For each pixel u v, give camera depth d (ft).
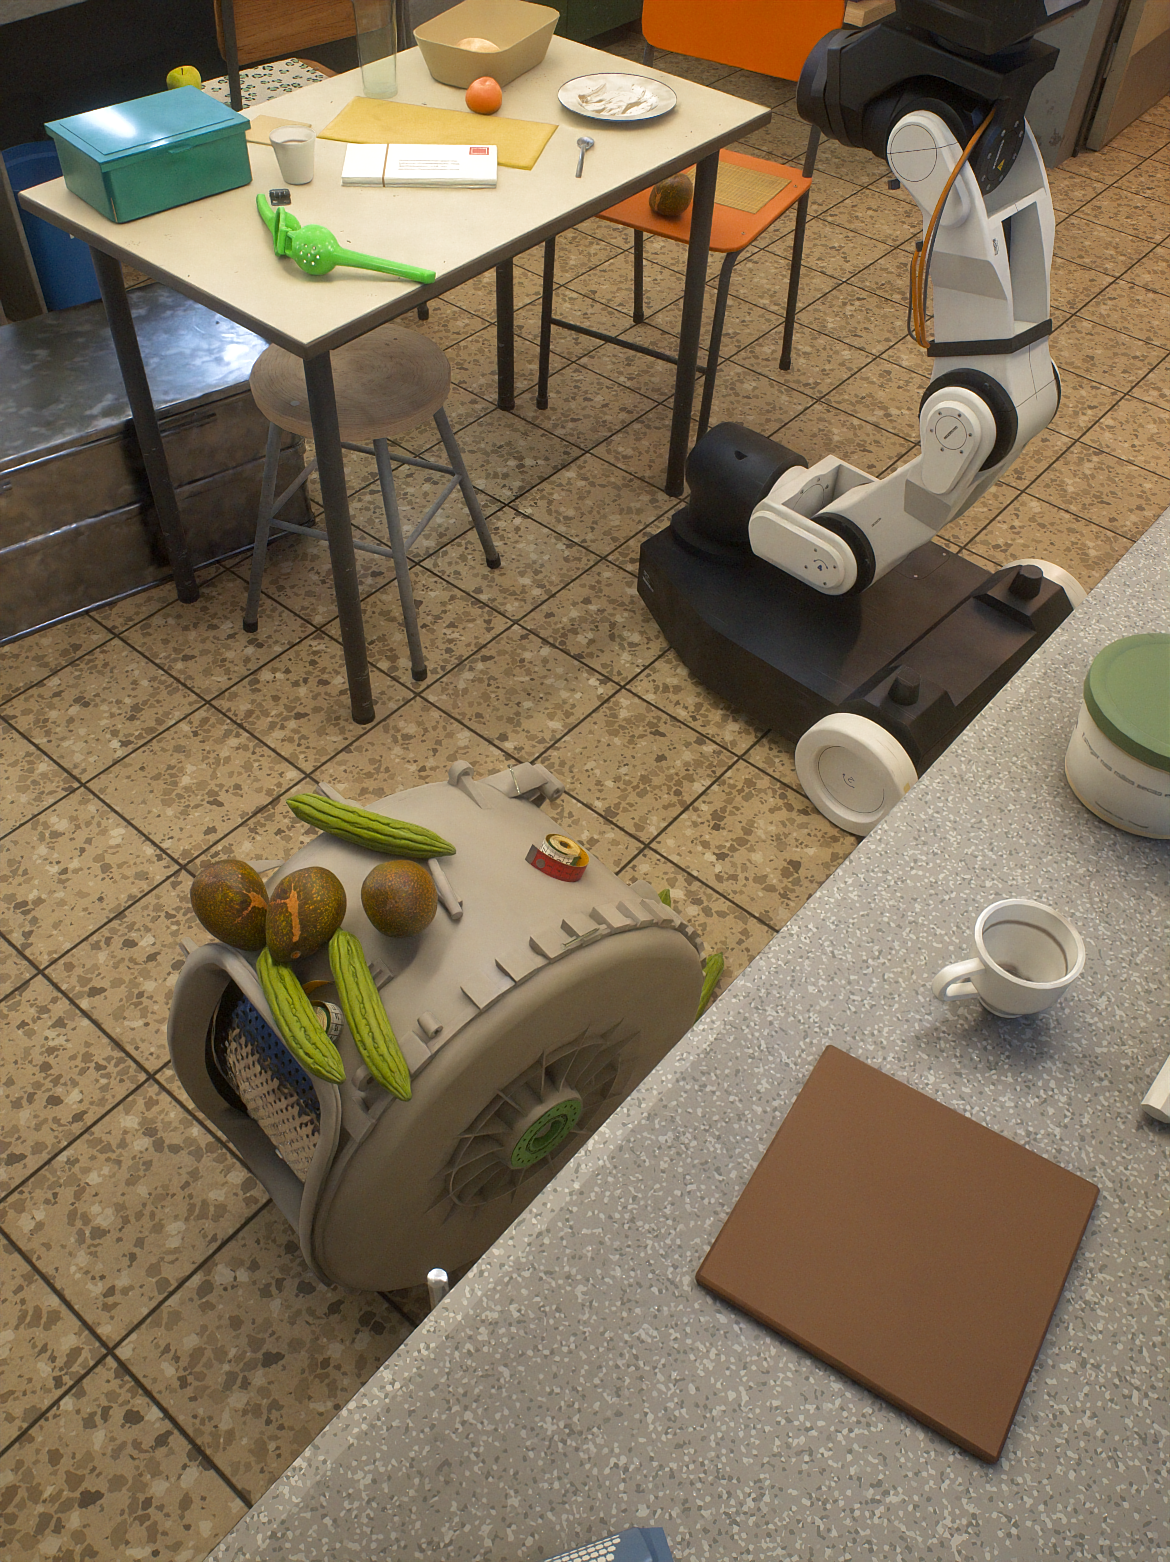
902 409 9.412
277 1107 4.390
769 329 10.116
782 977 2.578
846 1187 2.258
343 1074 3.781
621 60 7.276
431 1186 4.346
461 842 4.445
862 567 6.661
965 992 2.471
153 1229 5.235
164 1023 5.866
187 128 5.803
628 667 7.515
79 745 6.985
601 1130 2.348
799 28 8.008
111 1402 4.799
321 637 7.611
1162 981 2.597
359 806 4.581
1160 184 12.082
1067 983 2.373
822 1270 2.159
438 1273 2.476
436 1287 2.458
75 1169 5.395
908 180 5.271
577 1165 2.302
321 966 4.206
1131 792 2.759
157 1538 4.510
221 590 7.865
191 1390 4.834
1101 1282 2.189
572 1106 4.609
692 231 7.318
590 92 6.879
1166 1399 2.067
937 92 5.164
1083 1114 2.397
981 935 2.438
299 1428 4.758
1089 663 3.220
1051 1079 2.443
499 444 8.974
